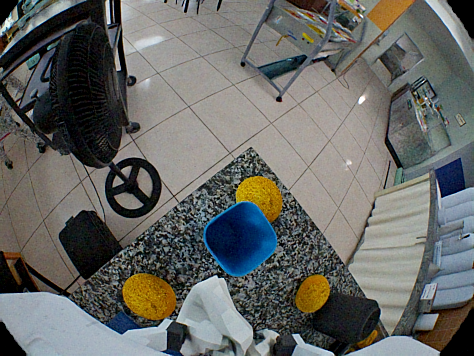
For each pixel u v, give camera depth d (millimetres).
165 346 65
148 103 1299
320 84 2114
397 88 3437
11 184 641
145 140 1209
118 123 356
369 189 1802
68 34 130
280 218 291
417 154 1817
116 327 150
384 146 2300
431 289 366
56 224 804
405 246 871
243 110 1537
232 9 2293
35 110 200
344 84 2427
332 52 1318
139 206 1071
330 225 1459
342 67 2267
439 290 362
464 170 870
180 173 1220
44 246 698
